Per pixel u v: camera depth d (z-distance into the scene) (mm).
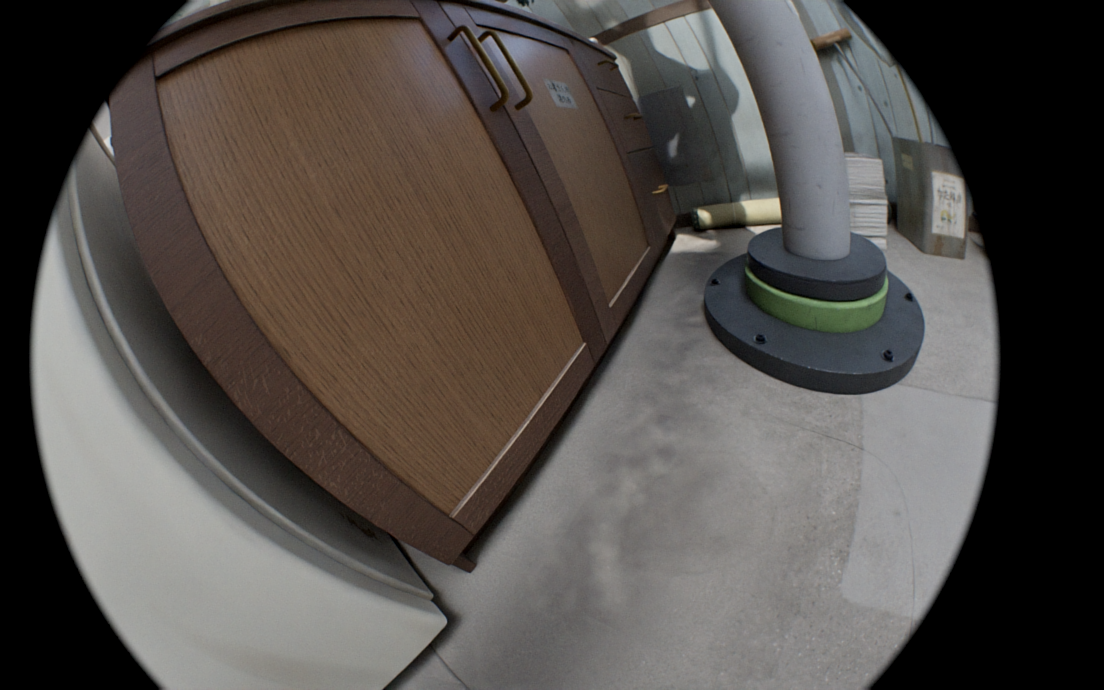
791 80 140
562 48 402
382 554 304
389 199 226
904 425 132
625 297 569
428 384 273
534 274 373
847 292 233
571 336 442
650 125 827
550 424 406
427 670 217
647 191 691
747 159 680
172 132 62
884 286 197
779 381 335
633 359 562
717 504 266
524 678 188
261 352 159
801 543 164
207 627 63
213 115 86
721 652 129
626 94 641
